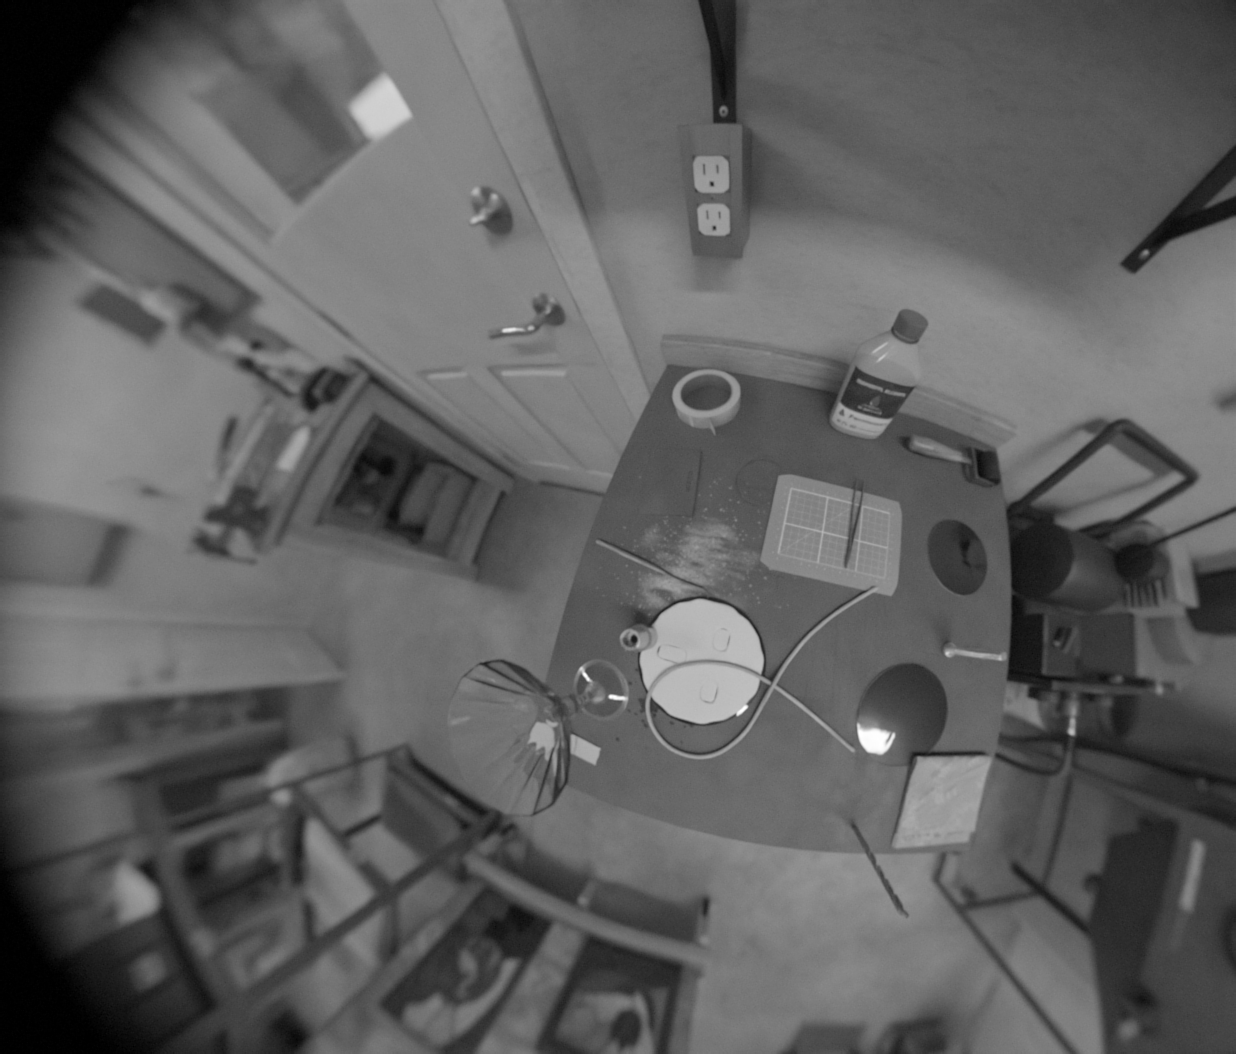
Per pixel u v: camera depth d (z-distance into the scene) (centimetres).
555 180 15.8
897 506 33.6
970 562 31.9
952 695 27.3
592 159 14.9
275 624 78.5
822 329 31.8
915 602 30.5
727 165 13.5
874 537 32.4
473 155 12.2
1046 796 83.4
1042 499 47.7
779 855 84.0
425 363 46.4
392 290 26.1
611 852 82.3
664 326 36.1
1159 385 16.9
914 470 35.5
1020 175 9.8
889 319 27.5
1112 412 23.7
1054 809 76.5
